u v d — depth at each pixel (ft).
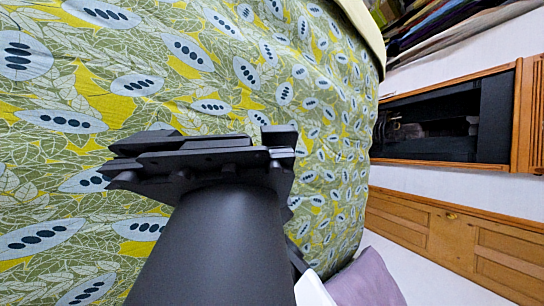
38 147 0.491
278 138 0.213
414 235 3.958
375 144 5.128
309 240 1.341
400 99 4.704
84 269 0.566
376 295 1.466
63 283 0.541
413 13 4.588
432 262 3.568
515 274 2.660
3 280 0.473
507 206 2.824
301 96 1.199
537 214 2.564
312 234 1.346
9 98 0.465
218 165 0.169
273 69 1.015
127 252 0.627
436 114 4.225
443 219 3.531
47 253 0.517
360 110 1.796
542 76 2.645
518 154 2.733
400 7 5.088
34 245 0.502
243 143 0.171
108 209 0.588
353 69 1.677
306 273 0.558
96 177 0.567
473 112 3.676
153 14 0.663
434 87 3.959
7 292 0.478
